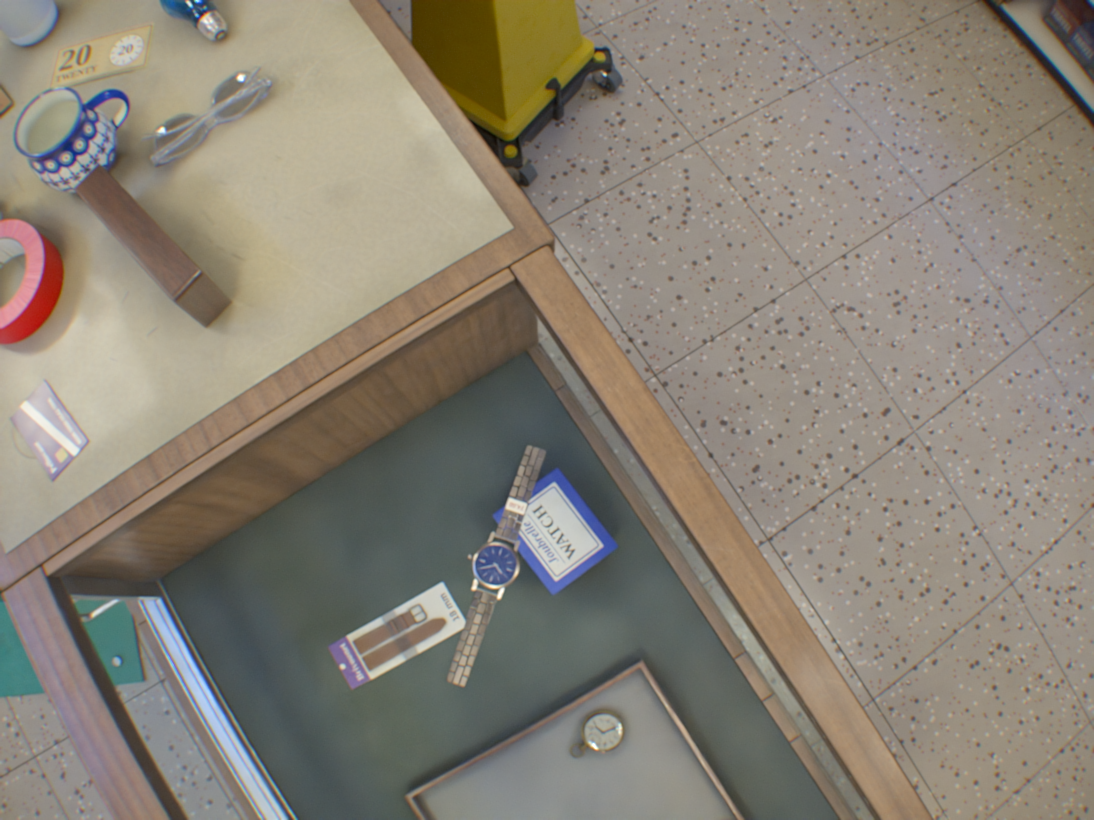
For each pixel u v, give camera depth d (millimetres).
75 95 642
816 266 1677
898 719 1451
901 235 1696
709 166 1734
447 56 1519
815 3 1855
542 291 687
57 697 603
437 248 696
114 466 652
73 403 666
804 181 1726
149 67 753
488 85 1519
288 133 727
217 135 729
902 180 1730
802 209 1710
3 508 642
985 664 1472
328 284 689
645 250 1686
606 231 1696
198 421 662
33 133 666
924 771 1422
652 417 661
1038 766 1413
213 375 671
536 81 1583
